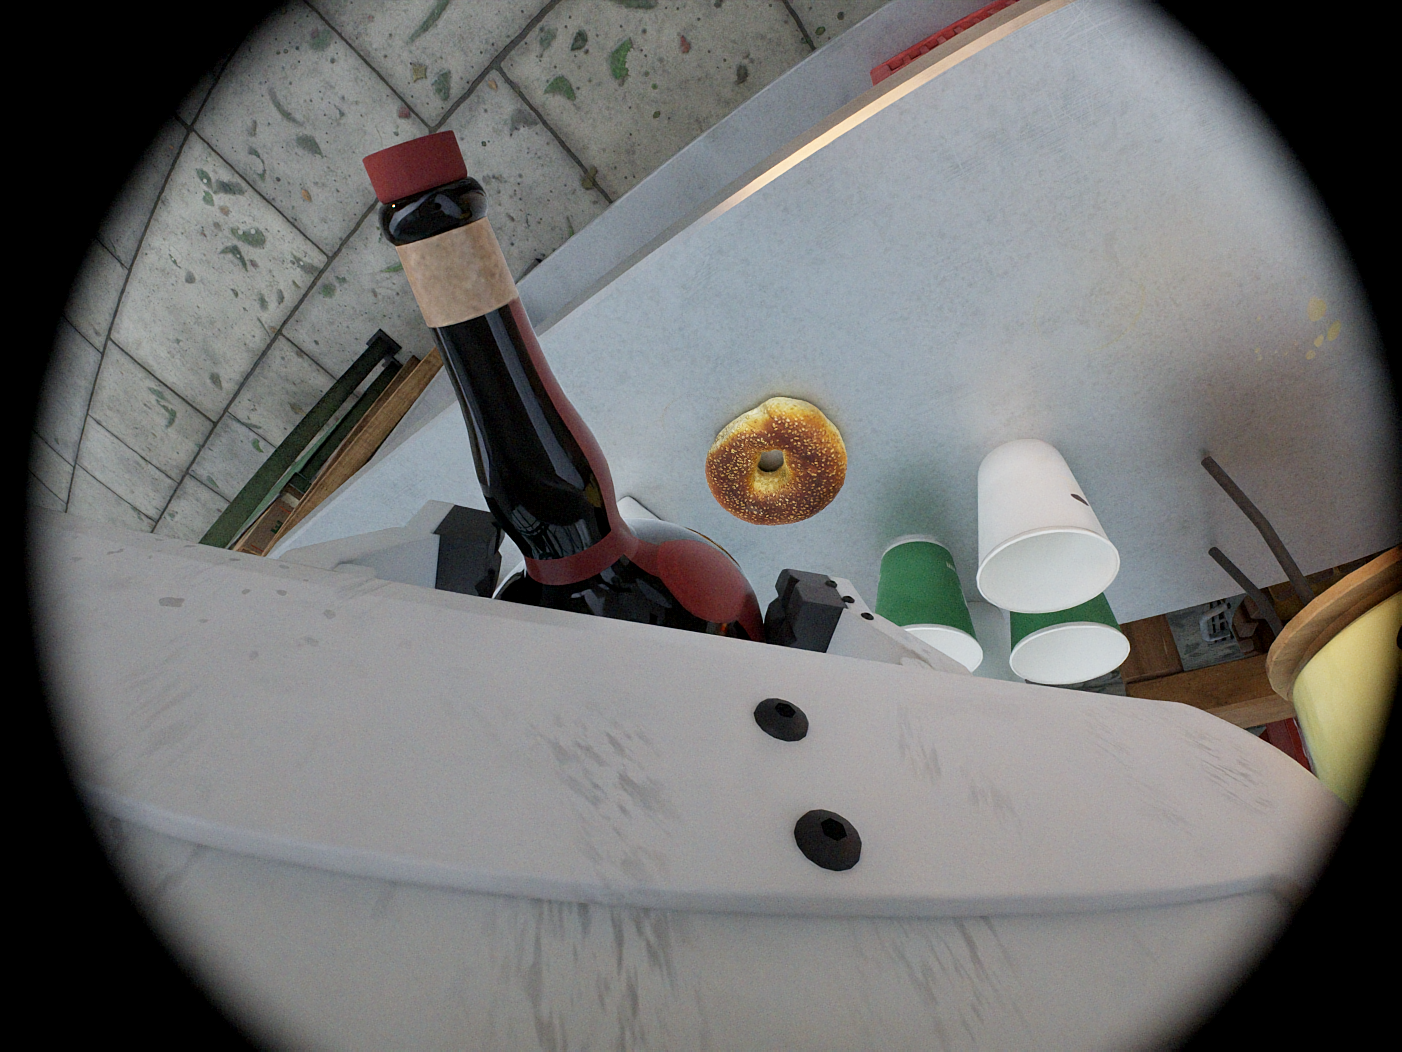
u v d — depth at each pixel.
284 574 0.063
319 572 0.066
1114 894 0.052
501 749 0.050
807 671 0.074
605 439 0.437
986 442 0.390
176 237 1.203
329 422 1.612
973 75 0.239
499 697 0.056
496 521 0.111
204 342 1.442
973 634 0.413
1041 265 0.298
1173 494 0.396
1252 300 0.286
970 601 0.519
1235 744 0.083
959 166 0.270
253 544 1.080
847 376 0.368
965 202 0.282
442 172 0.072
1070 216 0.277
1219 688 0.522
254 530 1.090
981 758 0.066
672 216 0.883
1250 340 0.303
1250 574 0.441
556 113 0.960
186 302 1.346
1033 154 0.259
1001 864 0.052
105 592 0.051
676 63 0.882
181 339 1.442
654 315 0.356
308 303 1.316
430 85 0.939
